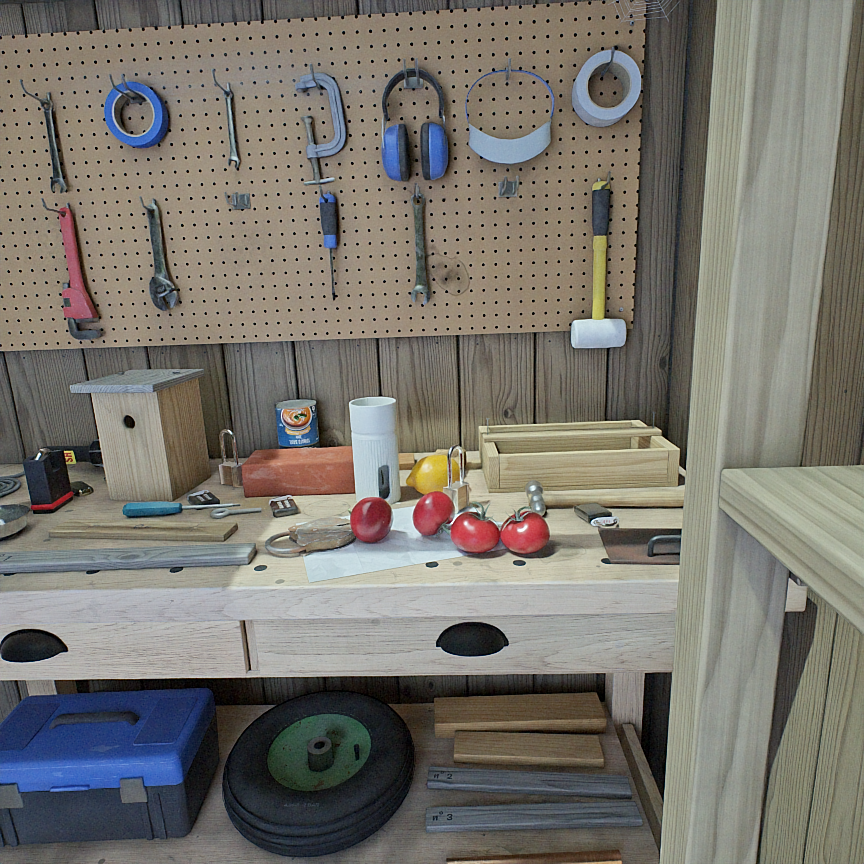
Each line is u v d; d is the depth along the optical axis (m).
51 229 1.273
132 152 1.230
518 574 0.819
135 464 1.133
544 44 1.157
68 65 1.195
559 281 1.263
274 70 1.184
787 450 0.287
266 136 1.214
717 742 0.327
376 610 0.815
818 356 0.786
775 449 0.287
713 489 0.295
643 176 1.232
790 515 0.233
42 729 1.195
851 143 0.709
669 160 1.223
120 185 1.247
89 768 1.110
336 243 1.234
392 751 1.218
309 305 1.293
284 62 1.180
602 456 1.099
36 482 1.091
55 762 1.114
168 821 1.144
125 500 1.156
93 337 1.292
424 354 1.335
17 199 1.260
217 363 1.356
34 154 1.238
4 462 1.432
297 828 1.077
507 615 0.811
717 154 0.280
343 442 1.390
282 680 1.551
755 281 0.268
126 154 1.232
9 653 0.889
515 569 0.833
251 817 1.105
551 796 1.214
